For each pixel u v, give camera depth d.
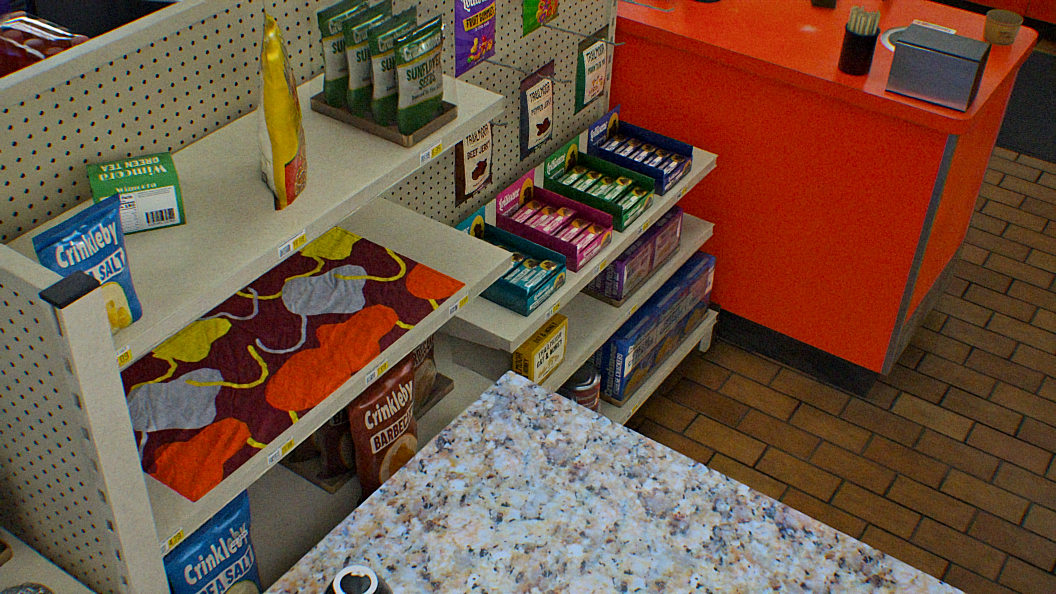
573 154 2.814
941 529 2.838
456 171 2.311
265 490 2.191
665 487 1.797
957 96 2.653
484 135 2.328
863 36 2.727
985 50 2.630
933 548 2.790
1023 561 2.769
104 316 1.265
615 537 1.716
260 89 1.679
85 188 1.758
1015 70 2.916
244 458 1.784
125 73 1.741
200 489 1.731
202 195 1.768
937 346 3.386
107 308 1.477
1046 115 4.501
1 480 1.594
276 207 1.750
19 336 1.332
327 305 2.084
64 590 1.557
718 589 1.648
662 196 2.813
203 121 1.911
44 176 1.687
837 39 2.950
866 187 2.878
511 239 2.552
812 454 3.023
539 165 2.905
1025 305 3.555
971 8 5.164
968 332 3.442
